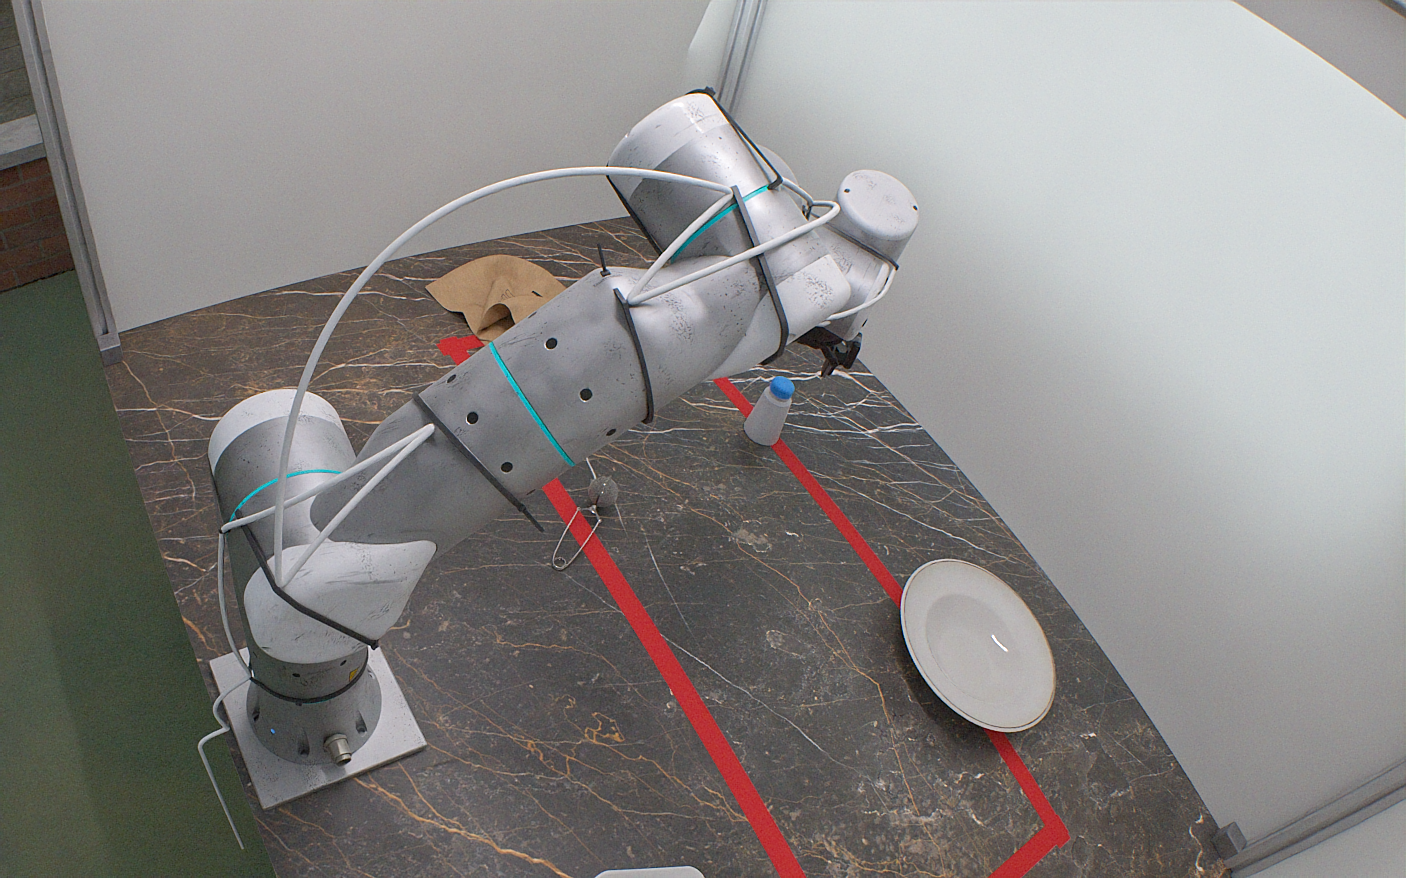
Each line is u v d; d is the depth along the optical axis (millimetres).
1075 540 1056
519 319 1315
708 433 1260
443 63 1184
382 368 1318
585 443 544
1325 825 685
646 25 1233
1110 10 679
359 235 1411
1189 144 666
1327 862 632
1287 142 544
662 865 896
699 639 1056
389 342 1354
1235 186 631
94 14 920
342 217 1365
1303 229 568
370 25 1087
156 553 2005
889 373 1330
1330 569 654
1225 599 820
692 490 1194
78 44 945
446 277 1424
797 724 990
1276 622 746
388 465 546
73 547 2013
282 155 1222
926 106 1025
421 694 1010
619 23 1216
